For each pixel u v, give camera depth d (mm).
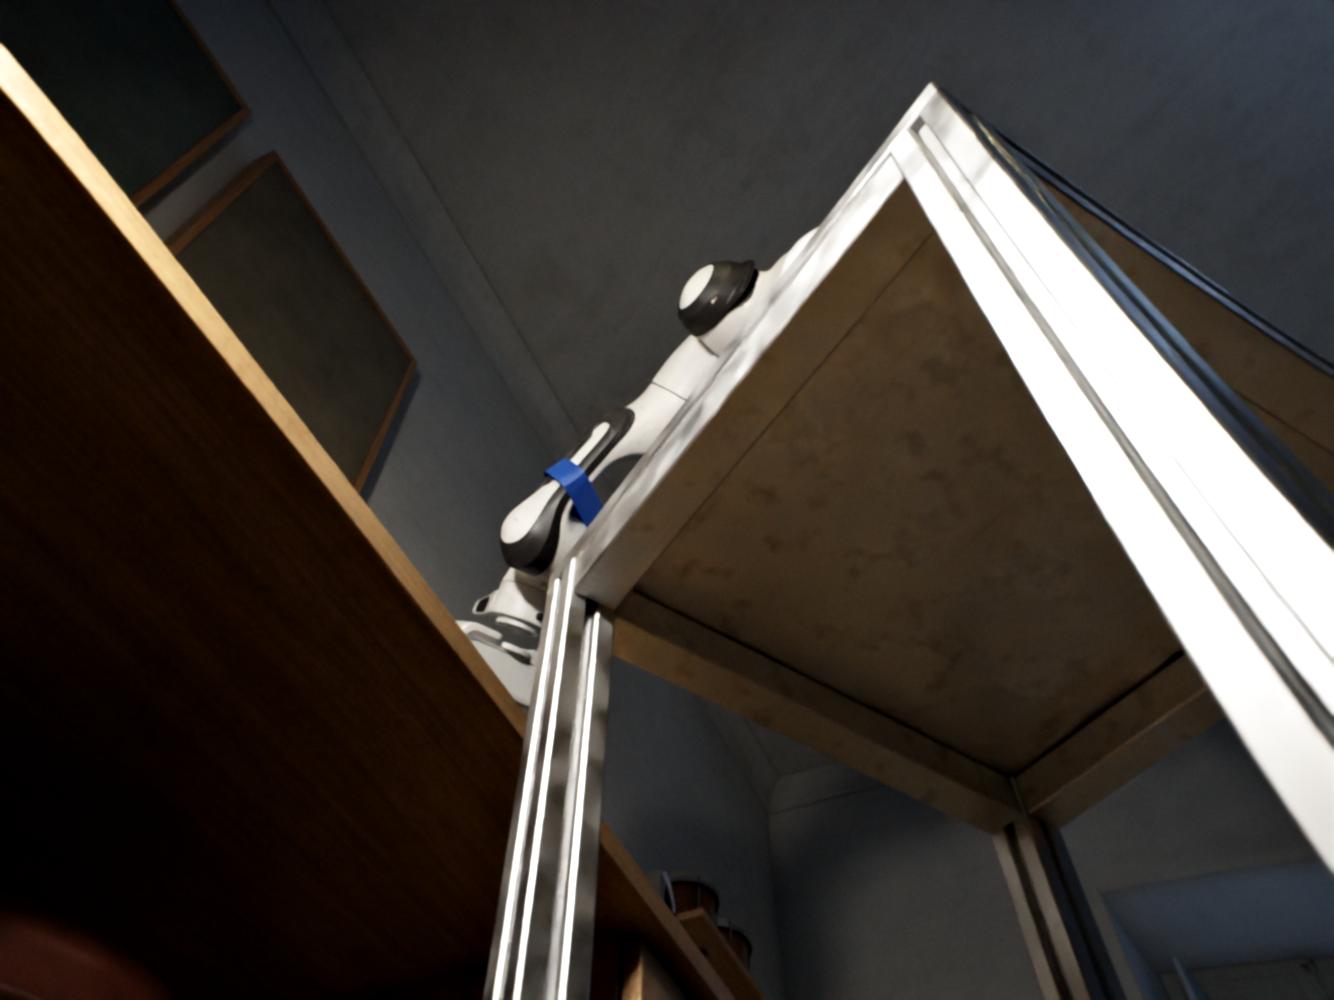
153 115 1820
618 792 2881
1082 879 3567
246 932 956
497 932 539
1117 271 393
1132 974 3294
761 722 790
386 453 2297
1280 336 624
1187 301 582
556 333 3147
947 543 734
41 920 568
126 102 1763
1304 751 213
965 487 705
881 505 716
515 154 2836
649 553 697
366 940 962
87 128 1646
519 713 814
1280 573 236
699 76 2708
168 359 614
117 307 596
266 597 722
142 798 849
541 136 2806
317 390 1992
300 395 1931
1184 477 282
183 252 1759
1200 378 319
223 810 857
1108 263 396
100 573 711
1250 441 272
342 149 2645
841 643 793
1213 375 327
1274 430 674
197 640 747
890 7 2607
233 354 625
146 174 1744
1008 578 751
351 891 919
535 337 3157
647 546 693
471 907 930
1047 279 373
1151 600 759
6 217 567
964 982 3471
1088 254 382
